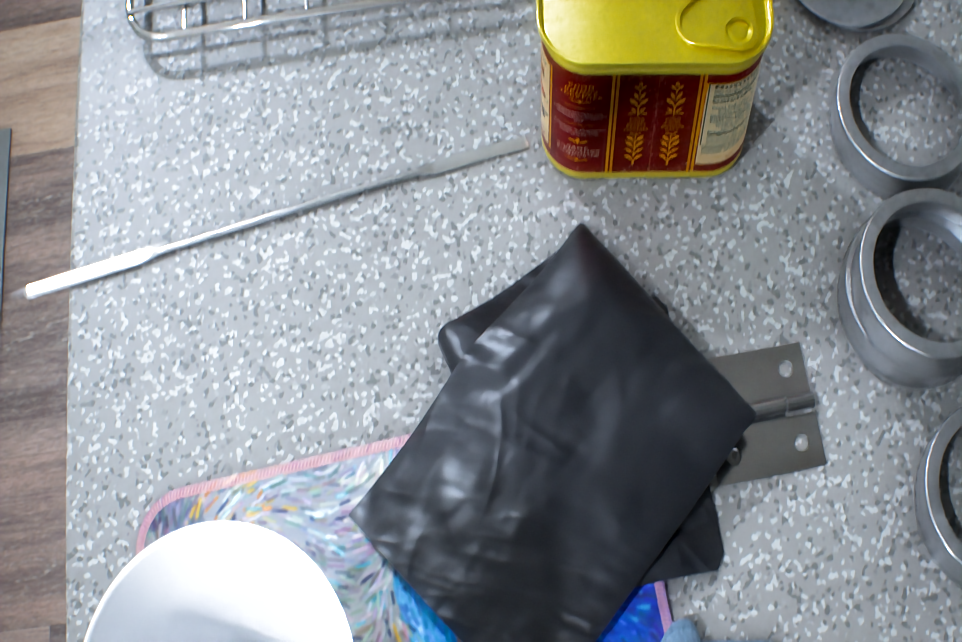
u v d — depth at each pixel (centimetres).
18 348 156.9
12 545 148.3
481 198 60.3
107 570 54.1
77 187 60.4
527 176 60.7
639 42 53.7
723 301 58.6
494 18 63.7
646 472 53.7
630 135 57.6
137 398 56.7
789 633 53.5
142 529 54.4
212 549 40.1
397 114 61.8
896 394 57.2
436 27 63.5
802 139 61.6
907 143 61.6
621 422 54.3
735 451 56.2
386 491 54.6
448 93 62.2
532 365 55.0
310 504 54.9
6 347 156.9
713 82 54.4
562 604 52.1
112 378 57.1
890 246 59.7
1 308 158.5
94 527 54.7
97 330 57.8
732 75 54.0
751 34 53.7
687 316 58.3
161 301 58.4
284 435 56.2
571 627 51.9
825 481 55.8
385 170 60.7
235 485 55.1
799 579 54.3
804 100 62.3
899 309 58.6
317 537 54.4
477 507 53.3
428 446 54.8
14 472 151.4
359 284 58.7
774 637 53.5
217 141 61.2
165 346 57.6
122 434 56.2
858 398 57.1
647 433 54.2
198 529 38.9
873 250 55.7
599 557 52.6
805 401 56.4
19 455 152.1
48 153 166.5
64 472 151.5
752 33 53.7
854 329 57.0
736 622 53.7
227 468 55.7
